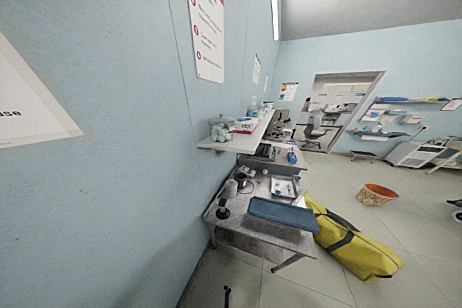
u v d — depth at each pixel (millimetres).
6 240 139
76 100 161
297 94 2508
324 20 1559
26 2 116
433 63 1762
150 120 264
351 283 880
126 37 191
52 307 193
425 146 2074
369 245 863
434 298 817
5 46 112
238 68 651
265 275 916
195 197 571
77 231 197
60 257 186
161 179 339
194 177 512
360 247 875
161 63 254
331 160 2703
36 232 158
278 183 955
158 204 354
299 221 578
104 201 222
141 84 229
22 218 145
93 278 239
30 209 149
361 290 848
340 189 1817
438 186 1902
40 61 130
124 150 231
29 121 133
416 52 1752
